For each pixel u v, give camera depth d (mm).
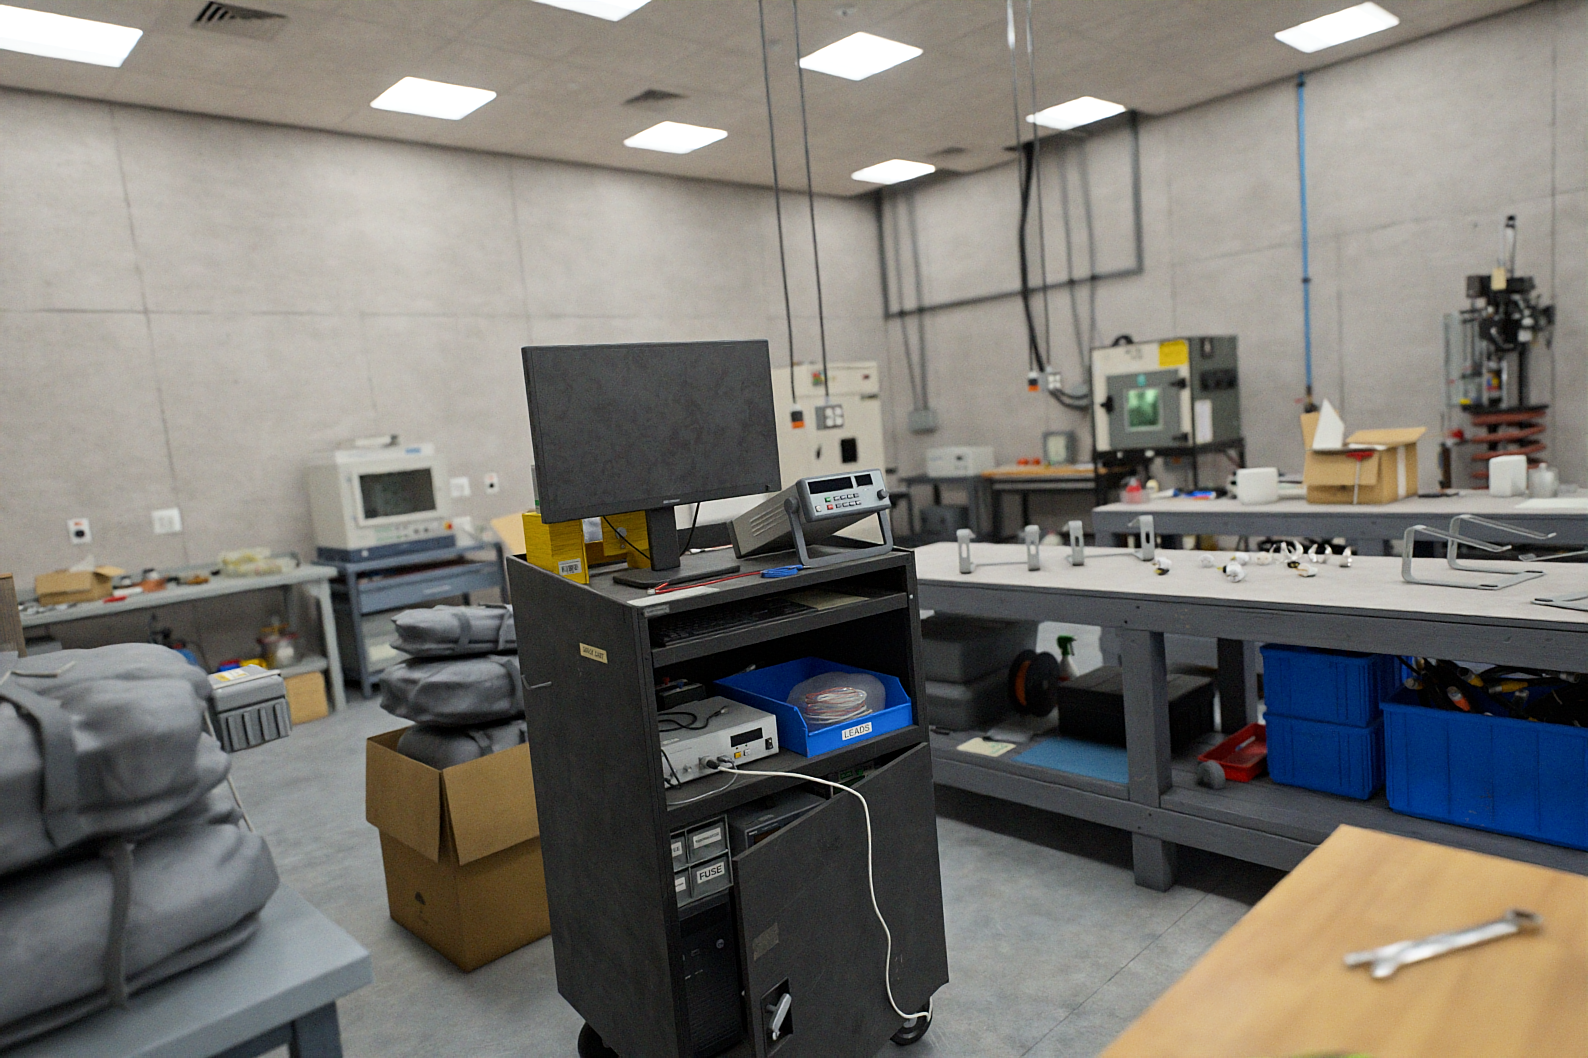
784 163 8423
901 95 6899
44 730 1119
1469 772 2501
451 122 6627
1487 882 1062
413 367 6988
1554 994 871
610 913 2057
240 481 6263
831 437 7937
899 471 10499
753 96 6633
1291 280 7519
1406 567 2643
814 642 2508
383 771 3030
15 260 5507
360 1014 2668
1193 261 8014
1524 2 6315
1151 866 2927
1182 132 7940
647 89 6309
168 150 5980
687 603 1852
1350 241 7207
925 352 10038
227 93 5804
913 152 8453
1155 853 2912
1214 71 7047
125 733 1171
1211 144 7795
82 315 5709
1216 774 2877
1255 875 2970
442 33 5216
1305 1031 847
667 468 2070
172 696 1233
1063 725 3455
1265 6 5915
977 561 3622
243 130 6248
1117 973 2534
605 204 8025
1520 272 6545
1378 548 3997
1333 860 1134
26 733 1134
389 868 3145
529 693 2271
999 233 9243
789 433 7942
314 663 5895
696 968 2002
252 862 1295
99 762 1161
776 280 9299
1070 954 2637
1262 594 2649
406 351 6953
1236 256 7775
